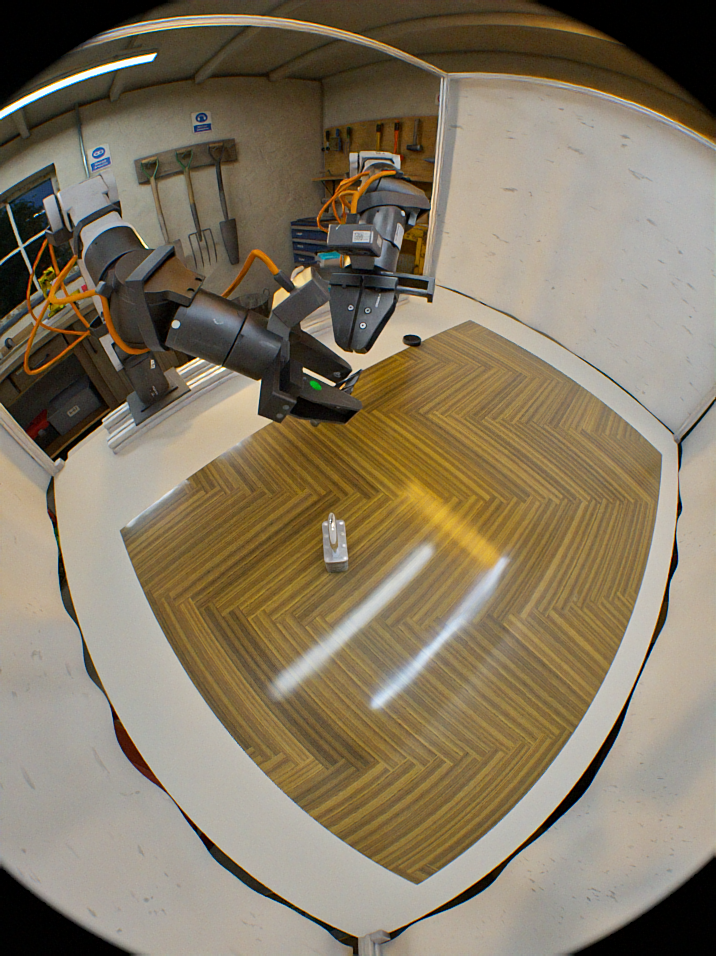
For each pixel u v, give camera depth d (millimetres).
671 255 258
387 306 266
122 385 1409
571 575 330
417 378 549
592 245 426
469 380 552
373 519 384
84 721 169
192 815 160
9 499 258
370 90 753
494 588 329
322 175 1651
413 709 255
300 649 294
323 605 323
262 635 301
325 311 699
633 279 394
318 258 1122
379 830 168
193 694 256
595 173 258
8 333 838
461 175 518
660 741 116
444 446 453
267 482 415
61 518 374
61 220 120
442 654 289
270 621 311
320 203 1890
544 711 236
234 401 518
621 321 498
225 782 197
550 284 602
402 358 588
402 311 733
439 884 105
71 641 246
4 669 111
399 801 191
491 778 197
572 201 369
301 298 189
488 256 684
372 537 370
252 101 747
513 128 290
